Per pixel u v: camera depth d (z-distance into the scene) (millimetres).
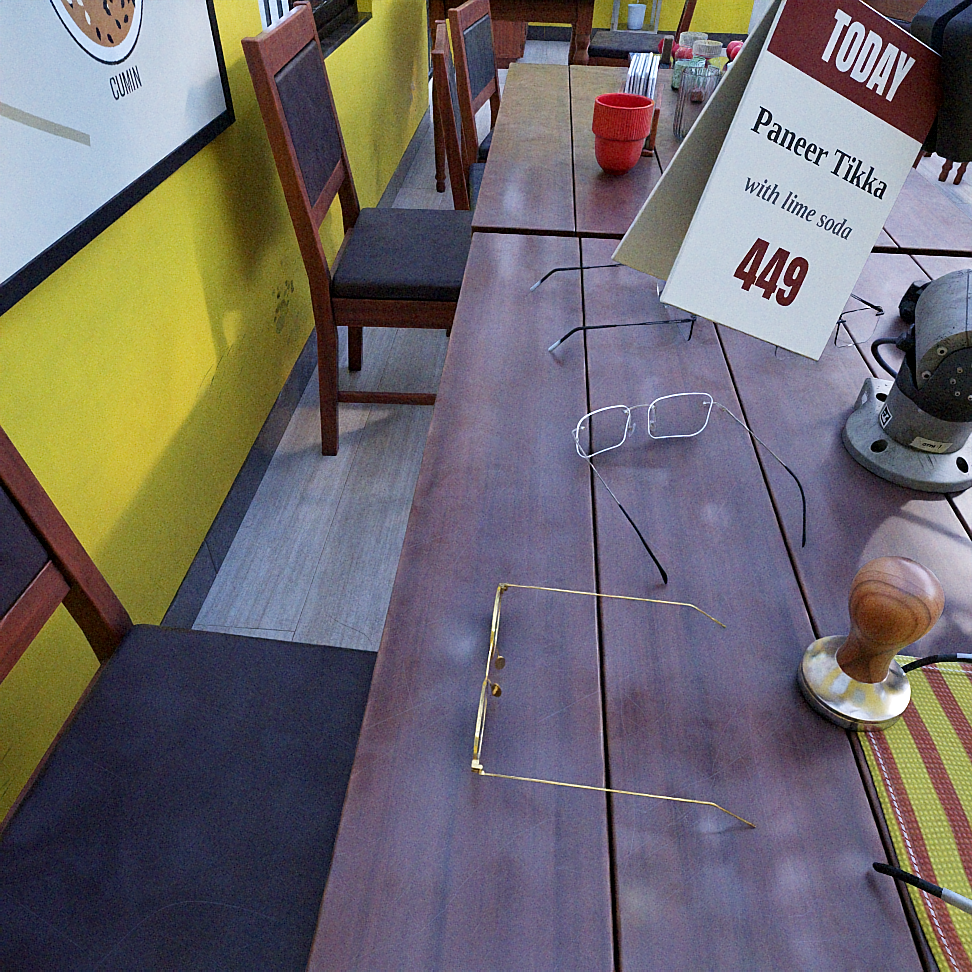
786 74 306
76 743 714
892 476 571
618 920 335
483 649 445
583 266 861
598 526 529
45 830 651
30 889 615
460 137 2047
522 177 1090
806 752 399
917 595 356
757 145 315
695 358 709
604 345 723
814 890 346
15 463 683
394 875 346
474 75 2395
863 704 402
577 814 370
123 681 768
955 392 499
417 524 526
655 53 3316
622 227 953
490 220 960
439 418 625
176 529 1310
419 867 349
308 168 1424
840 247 348
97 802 671
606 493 556
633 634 457
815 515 543
